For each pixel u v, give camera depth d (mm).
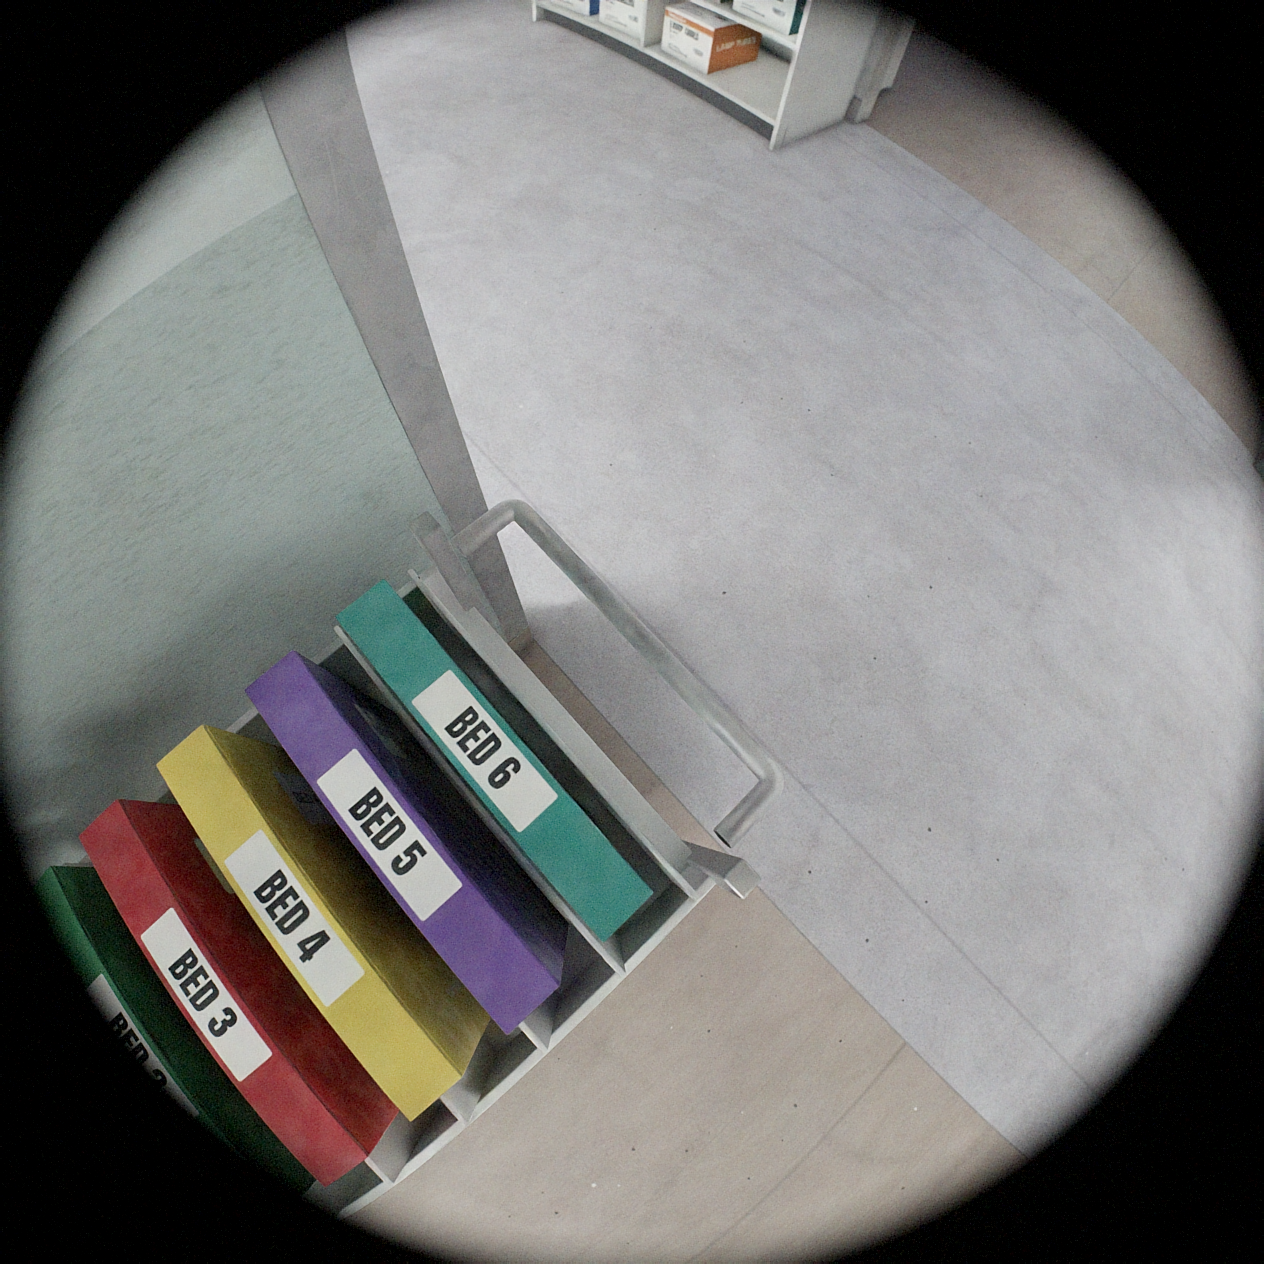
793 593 1436
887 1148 1055
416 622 442
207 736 402
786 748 1313
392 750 488
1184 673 1455
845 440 1596
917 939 1200
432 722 420
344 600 685
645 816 656
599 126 1991
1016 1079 1108
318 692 419
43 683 415
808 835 1256
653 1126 1052
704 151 1980
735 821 479
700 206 1870
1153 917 1237
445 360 1585
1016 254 1951
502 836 490
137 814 391
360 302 407
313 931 368
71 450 316
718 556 1453
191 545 453
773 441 1576
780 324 1717
